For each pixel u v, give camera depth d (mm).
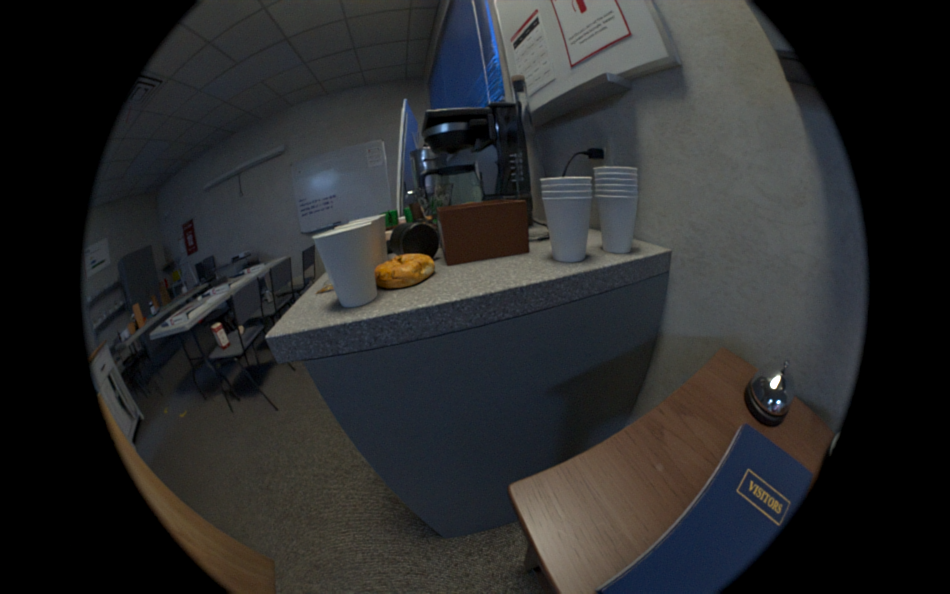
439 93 1775
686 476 108
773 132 90
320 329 230
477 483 404
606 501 122
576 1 269
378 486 750
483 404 322
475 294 266
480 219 365
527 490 150
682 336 348
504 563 429
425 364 276
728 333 245
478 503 449
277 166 2643
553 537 105
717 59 112
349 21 1149
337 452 899
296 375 1470
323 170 2900
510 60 651
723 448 109
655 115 290
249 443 804
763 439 74
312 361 238
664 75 226
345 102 2648
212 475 464
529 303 287
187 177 1927
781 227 129
